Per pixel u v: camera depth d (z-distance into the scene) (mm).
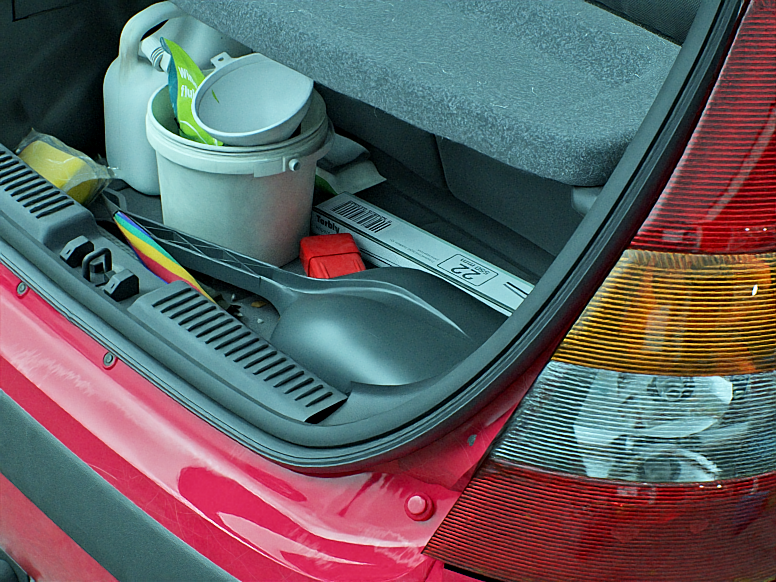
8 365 2038
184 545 1853
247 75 2369
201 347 1909
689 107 1599
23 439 2029
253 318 2311
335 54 1809
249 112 2372
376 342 2083
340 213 2462
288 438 1807
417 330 2098
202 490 1854
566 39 1884
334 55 1810
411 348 2076
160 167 2368
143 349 1945
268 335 2282
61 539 2056
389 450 1721
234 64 2359
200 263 2322
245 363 1883
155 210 2519
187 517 1846
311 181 2391
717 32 1590
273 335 2173
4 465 2088
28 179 2165
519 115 1703
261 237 2365
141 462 1894
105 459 1926
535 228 2393
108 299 1996
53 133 2556
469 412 1686
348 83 1808
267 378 1859
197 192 2328
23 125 2532
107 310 1986
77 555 2038
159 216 2506
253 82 2370
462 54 1886
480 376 1691
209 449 1886
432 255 2384
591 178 1675
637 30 1868
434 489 1760
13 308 2096
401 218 2527
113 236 2336
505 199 2406
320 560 1773
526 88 1826
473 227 2514
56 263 2051
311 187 2399
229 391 1863
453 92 1735
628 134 1680
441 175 2509
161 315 1953
